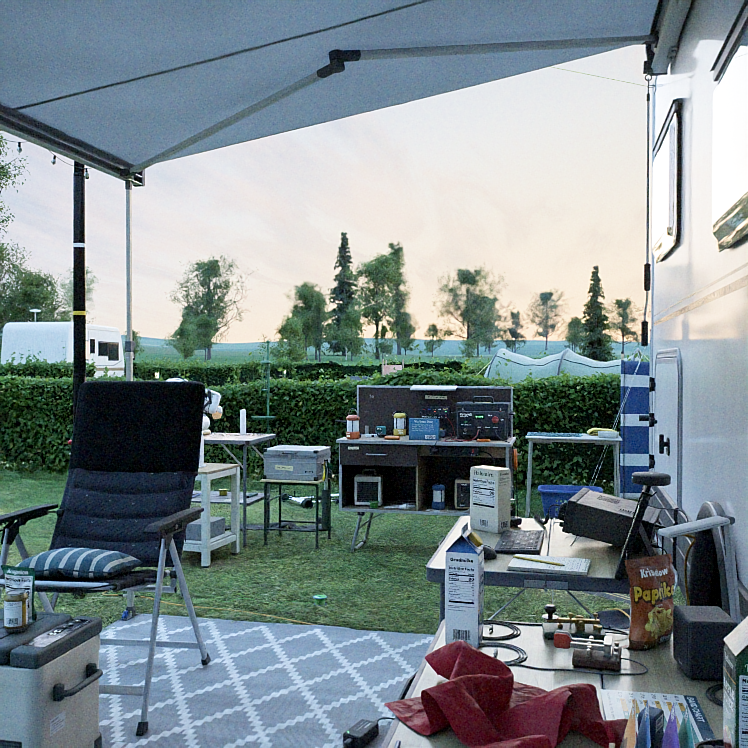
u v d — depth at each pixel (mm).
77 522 3370
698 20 2836
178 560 3142
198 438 3470
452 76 3577
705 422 2656
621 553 2343
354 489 5564
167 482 3409
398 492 5859
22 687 2342
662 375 3764
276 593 4534
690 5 3023
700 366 2760
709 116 2608
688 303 3039
